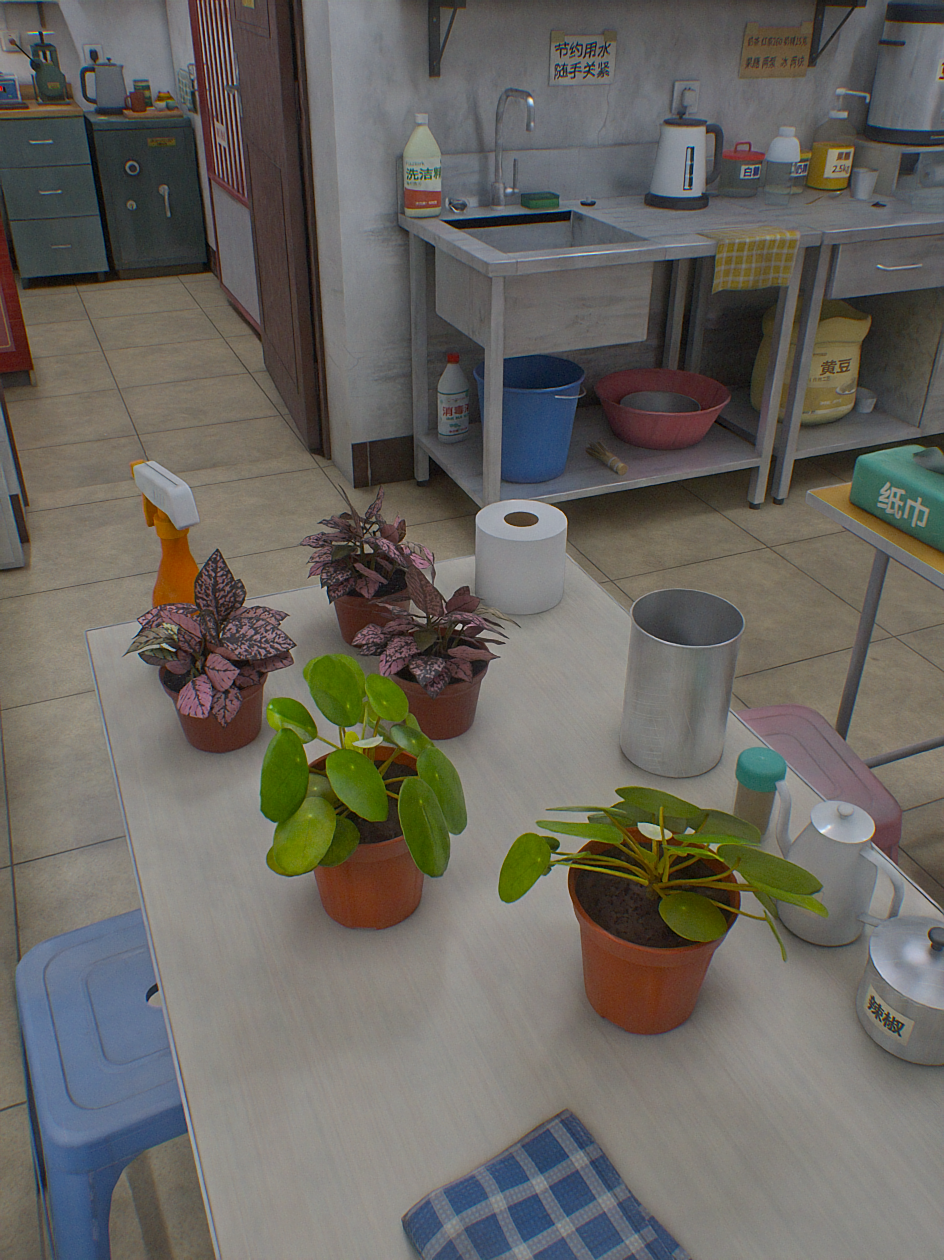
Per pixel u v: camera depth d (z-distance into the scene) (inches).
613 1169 26.63
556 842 30.25
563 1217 25.42
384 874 31.74
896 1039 29.21
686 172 115.49
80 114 194.05
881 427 129.66
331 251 117.89
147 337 180.35
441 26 107.35
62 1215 40.38
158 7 206.88
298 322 129.64
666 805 27.11
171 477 41.34
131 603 105.40
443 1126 27.73
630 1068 29.24
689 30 117.69
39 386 159.05
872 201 122.65
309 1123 27.76
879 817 53.67
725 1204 26.04
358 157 110.33
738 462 120.22
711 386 127.42
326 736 41.70
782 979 31.87
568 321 104.22
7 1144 57.05
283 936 33.10
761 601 106.88
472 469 117.66
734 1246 25.18
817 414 127.97
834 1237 25.38
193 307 196.34
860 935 33.35
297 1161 26.87
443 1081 28.85
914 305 126.25
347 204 112.20
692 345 135.18
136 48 208.74
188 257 214.45
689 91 119.67
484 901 34.42
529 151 116.61
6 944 68.68
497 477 108.42
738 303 137.84
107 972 45.08
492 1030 30.25
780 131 115.41
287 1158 26.94
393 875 31.94
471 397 129.10
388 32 105.67
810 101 127.82
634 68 117.32
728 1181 26.53
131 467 42.51
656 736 38.99
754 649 99.32
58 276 214.87
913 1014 28.52
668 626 40.80
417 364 121.37
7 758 84.72
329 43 104.37
